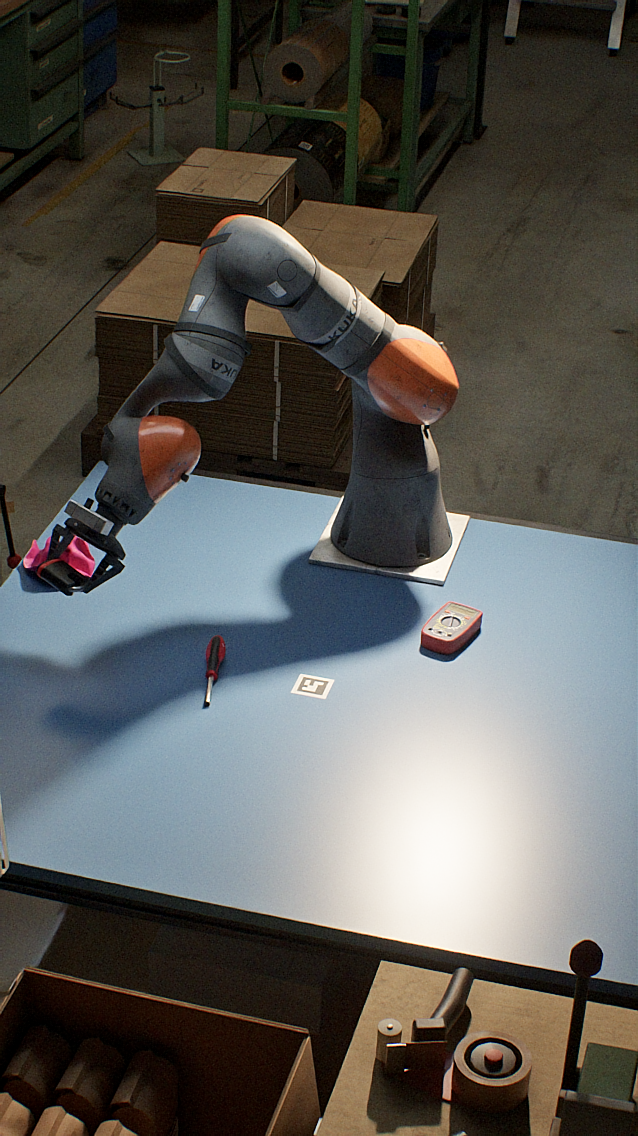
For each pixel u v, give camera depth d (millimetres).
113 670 3466
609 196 7960
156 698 3396
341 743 3303
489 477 5792
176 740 3293
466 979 2627
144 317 5406
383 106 7729
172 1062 2624
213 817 3117
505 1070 2465
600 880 3014
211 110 8749
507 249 7388
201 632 3583
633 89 9319
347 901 2953
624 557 3873
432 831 3107
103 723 3327
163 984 3487
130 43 9678
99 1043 2593
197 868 3007
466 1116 2463
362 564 3790
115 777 3198
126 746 3272
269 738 3308
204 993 3472
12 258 7143
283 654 3530
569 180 8108
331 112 6288
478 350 6572
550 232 7566
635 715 3403
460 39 9868
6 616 3605
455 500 5662
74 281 6969
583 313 6885
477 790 3203
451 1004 2579
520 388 6329
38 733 3294
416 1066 2527
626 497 5719
